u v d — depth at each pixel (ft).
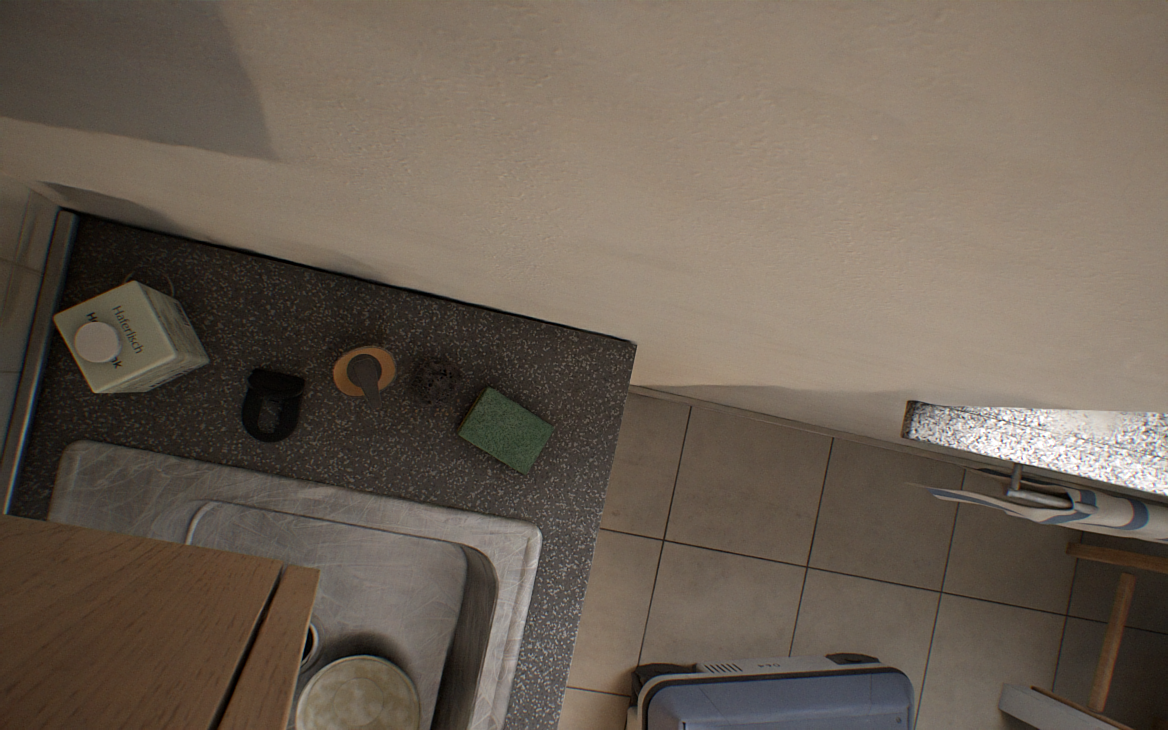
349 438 3.514
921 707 7.326
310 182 1.974
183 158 2.000
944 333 2.188
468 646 3.879
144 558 1.551
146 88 1.506
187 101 1.533
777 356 3.282
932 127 1.007
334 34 1.100
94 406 3.327
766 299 2.228
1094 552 7.291
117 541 1.636
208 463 3.404
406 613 4.117
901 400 3.892
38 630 1.083
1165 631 7.795
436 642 4.146
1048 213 1.205
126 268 3.344
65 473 3.298
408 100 1.288
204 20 1.143
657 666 6.744
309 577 1.687
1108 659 6.924
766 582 7.039
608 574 6.780
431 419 3.578
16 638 1.042
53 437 3.300
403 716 4.040
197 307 3.396
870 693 6.390
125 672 1.007
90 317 2.717
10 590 1.217
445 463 3.591
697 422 6.909
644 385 6.439
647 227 1.745
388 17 1.016
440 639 4.149
